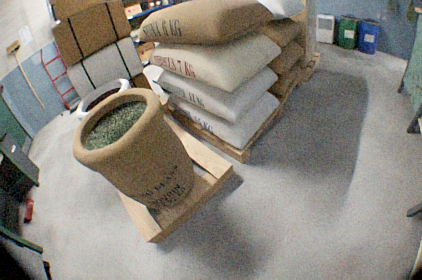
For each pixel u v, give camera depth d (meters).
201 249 0.472
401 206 0.290
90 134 0.451
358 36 1.874
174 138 0.568
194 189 0.661
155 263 0.396
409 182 0.354
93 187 0.772
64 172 0.866
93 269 0.267
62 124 1.581
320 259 0.310
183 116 1.153
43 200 0.559
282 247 0.421
